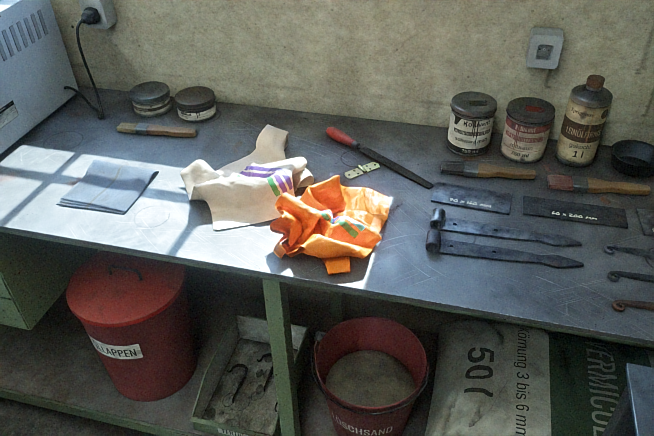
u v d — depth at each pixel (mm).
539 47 1293
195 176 1300
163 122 1542
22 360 1874
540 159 1368
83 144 1467
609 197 1257
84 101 1640
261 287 2085
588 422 1449
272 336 1278
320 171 1355
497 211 1221
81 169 1382
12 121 1429
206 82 1611
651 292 1045
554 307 1022
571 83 1356
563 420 1453
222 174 1348
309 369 1822
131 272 1604
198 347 1897
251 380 1790
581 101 1250
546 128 1312
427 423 1597
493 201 1247
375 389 1578
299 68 1511
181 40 1550
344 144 1441
